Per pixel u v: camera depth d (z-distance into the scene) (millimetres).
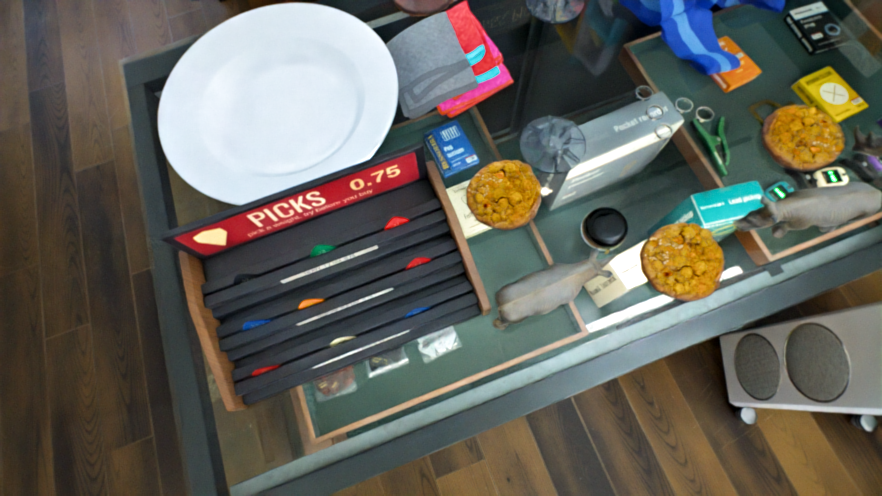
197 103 492
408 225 411
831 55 792
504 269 692
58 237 1546
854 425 1204
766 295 426
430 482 1229
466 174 752
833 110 733
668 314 447
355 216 429
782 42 807
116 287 1472
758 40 812
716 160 725
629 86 1037
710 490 1187
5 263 1523
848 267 431
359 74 497
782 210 394
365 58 496
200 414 418
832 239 920
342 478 393
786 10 831
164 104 480
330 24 512
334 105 507
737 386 1194
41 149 1675
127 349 1400
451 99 500
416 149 380
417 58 503
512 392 410
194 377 430
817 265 455
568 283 375
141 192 1589
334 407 637
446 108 499
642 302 898
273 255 420
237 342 395
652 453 1223
